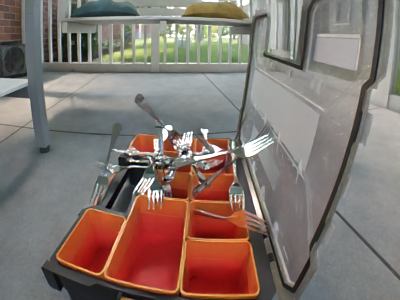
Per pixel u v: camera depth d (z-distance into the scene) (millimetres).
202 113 1016
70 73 1890
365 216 308
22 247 244
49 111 902
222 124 884
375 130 683
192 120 928
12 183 389
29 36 511
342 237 279
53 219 326
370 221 291
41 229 294
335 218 329
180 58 3254
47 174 461
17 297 167
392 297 152
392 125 696
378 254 221
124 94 1295
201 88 1507
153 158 404
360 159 514
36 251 247
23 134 641
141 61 2680
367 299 163
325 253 258
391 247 222
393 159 467
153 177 375
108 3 1022
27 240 261
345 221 314
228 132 808
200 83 1665
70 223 329
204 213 304
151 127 840
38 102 535
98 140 693
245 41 9229
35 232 283
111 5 1022
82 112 941
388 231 254
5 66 1413
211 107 1104
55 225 314
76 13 955
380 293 163
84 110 969
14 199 343
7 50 1459
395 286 163
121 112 986
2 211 300
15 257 222
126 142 701
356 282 192
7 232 260
